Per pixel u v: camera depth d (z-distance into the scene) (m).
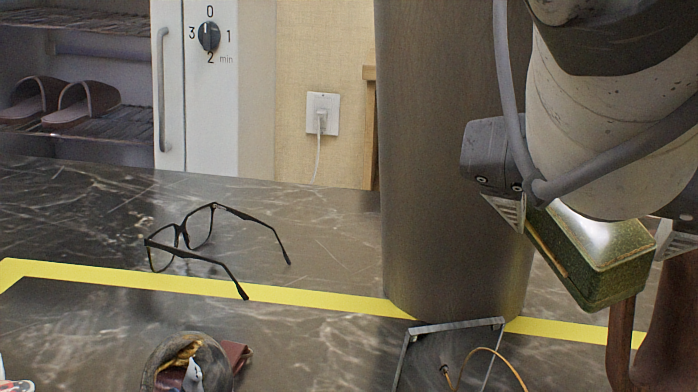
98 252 0.886
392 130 0.754
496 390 0.658
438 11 0.676
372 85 1.390
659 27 0.200
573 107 0.246
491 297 0.746
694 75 0.215
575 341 0.751
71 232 0.938
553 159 0.287
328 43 1.681
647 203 0.289
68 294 0.782
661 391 0.506
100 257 0.873
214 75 1.332
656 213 0.352
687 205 0.335
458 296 0.743
